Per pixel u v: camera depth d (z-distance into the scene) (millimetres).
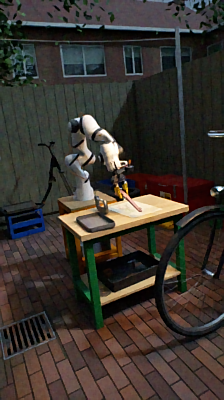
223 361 1394
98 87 4221
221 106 3053
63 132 4090
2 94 3663
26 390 1358
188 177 3602
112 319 1784
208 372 1343
